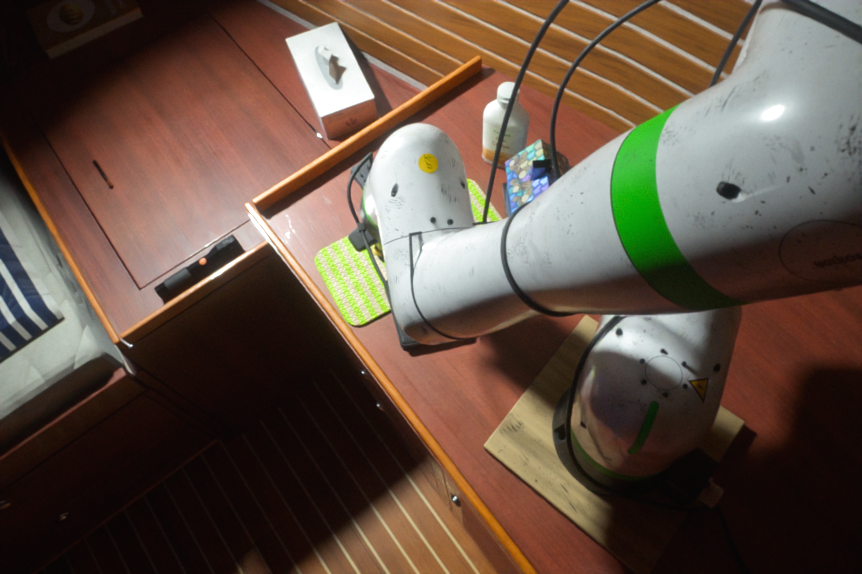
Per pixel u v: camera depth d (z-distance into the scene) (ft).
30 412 3.725
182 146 4.386
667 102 3.160
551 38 3.362
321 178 3.550
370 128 3.564
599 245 1.284
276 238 3.275
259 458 5.482
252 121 4.450
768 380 2.890
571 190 1.375
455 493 3.660
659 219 1.147
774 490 2.681
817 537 2.592
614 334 2.188
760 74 1.022
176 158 4.342
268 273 4.083
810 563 2.552
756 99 0.999
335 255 3.303
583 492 2.677
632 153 1.227
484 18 3.561
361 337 3.103
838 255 0.954
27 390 3.668
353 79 4.261
